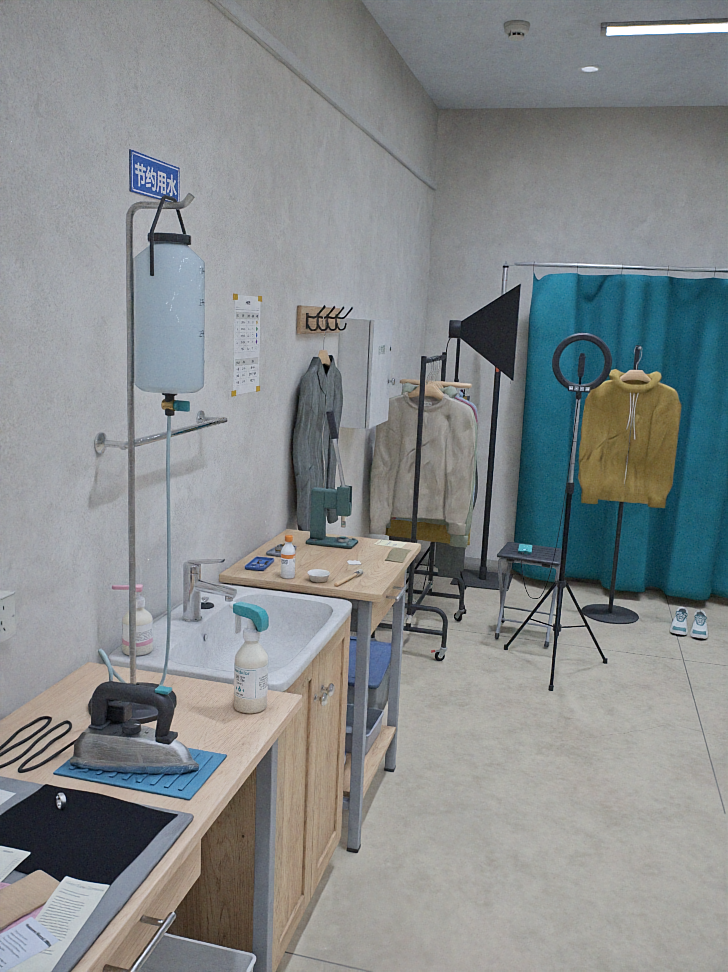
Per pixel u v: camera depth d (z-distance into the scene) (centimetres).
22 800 134.4
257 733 161.9
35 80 158.6
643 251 513.5
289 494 320.8
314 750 218.9
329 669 229.0
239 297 258.7
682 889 256.2
